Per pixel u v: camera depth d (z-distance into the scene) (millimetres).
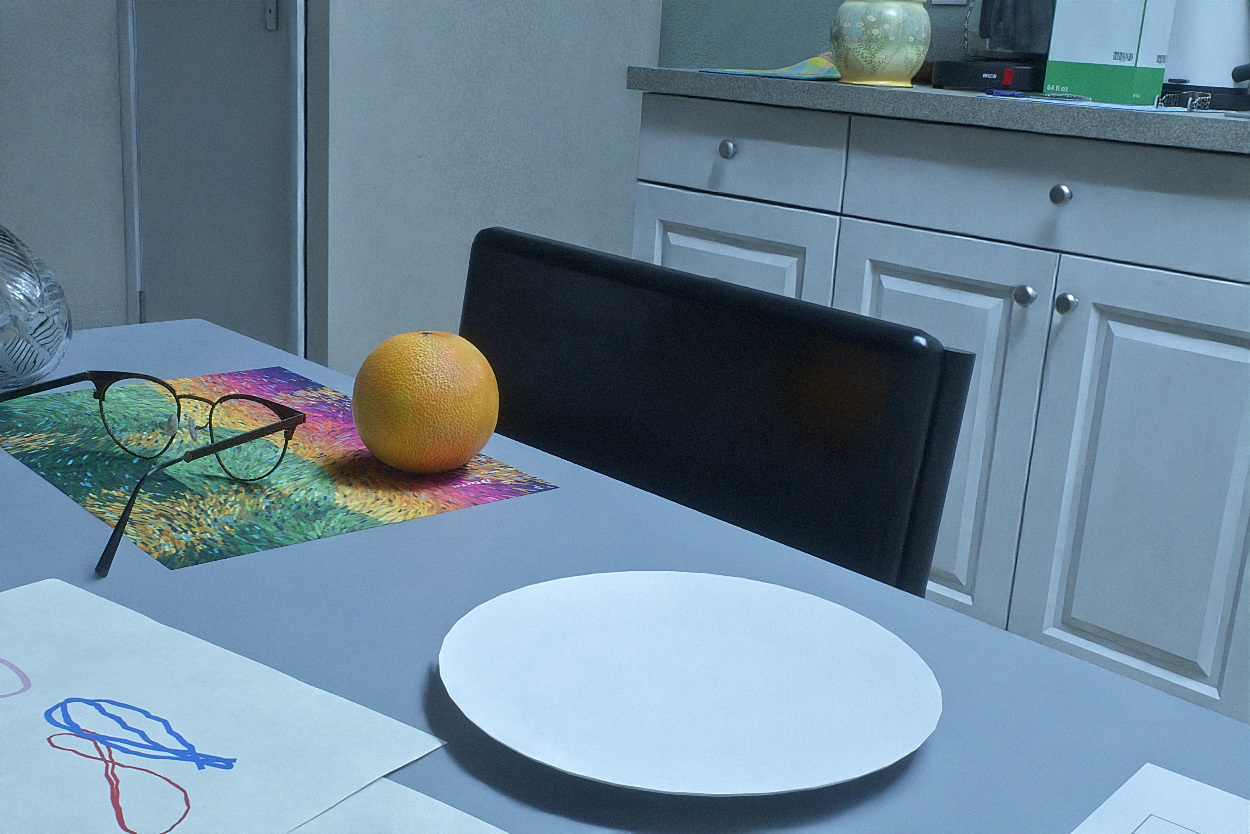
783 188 2255
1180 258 1798
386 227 2848
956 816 439
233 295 3065
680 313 839
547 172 3106
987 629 583
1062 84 2055
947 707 511
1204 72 2074
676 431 841
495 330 977
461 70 2885
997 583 2066
